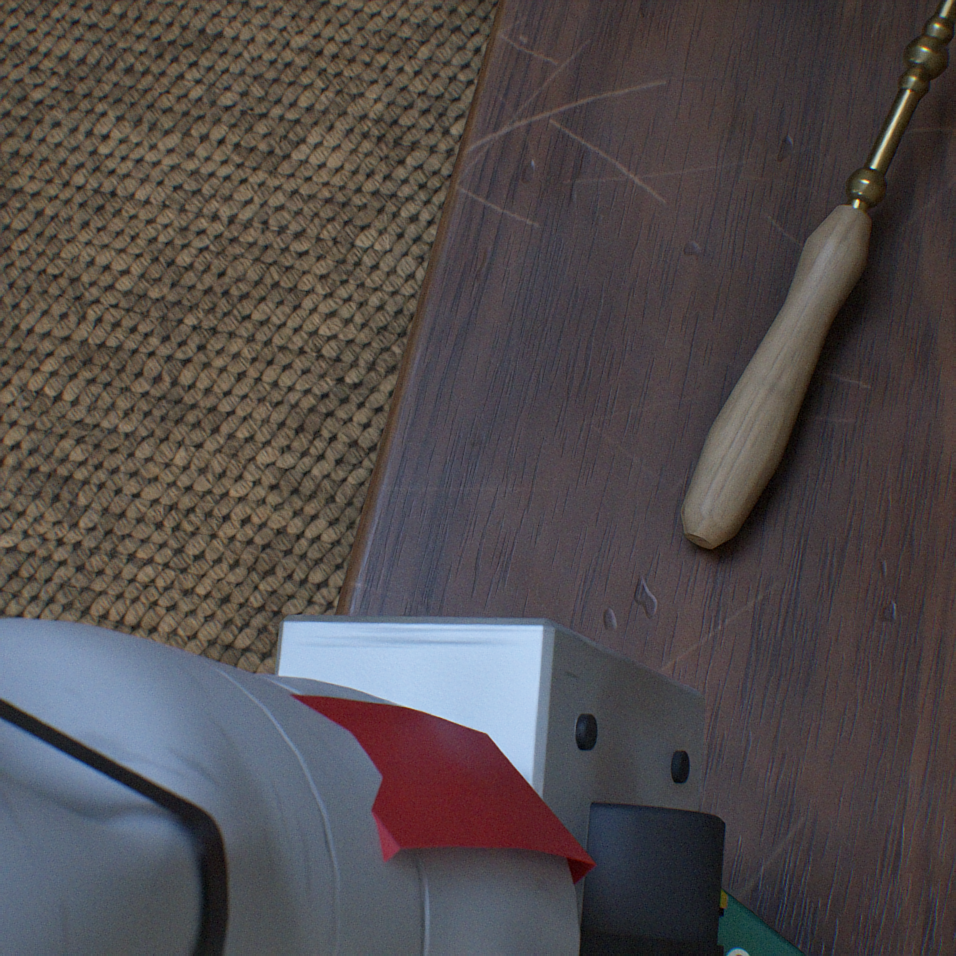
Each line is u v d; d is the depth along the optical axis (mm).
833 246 610
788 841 580
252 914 254
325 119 1546
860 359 625
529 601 600
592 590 601
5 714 237
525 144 644
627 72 653
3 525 1444
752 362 606
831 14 662
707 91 652
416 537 605
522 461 613
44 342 1486
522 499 609
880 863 579
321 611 1431
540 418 617
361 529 607
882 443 617
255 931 257
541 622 381
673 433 617
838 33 660
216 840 237
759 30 659
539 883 341
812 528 609
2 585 1431
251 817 267
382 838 300
